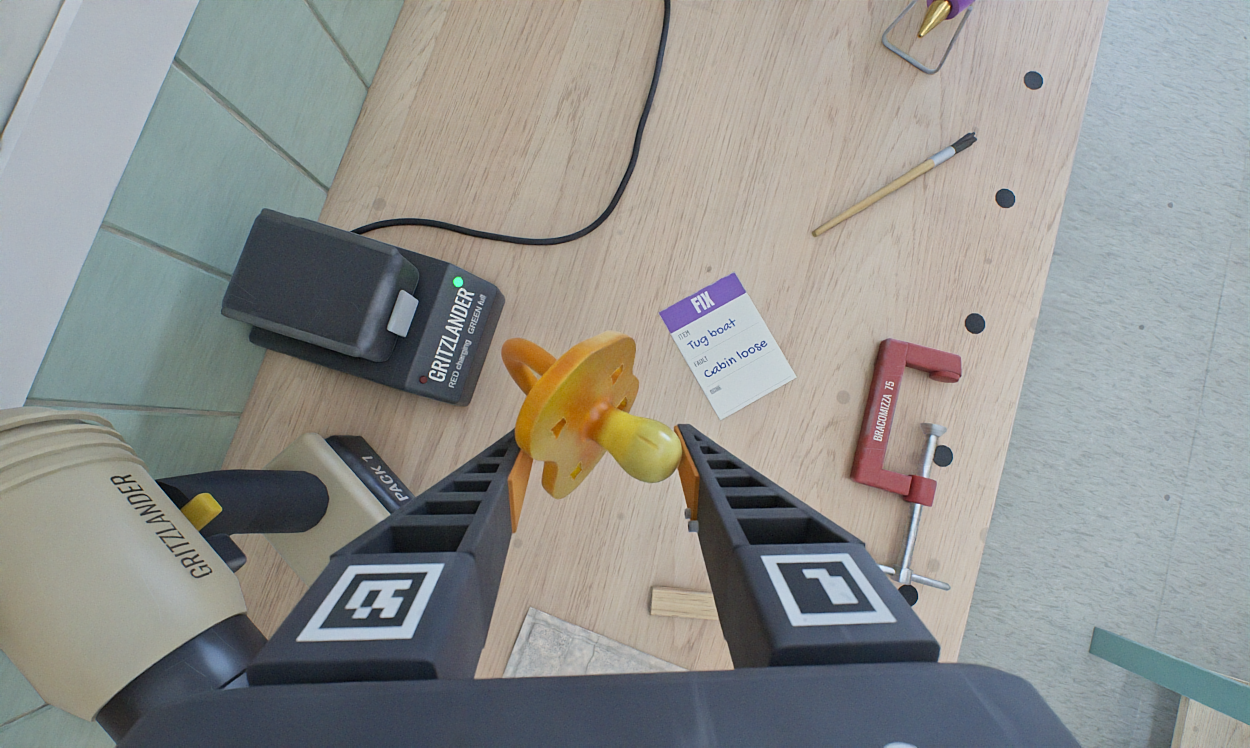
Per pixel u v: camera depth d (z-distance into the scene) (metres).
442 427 0.407
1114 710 1.283
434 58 0.435
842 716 0.053
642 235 0.426
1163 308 1.386
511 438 0.142
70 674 0.164
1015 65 0.452
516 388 0.411
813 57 0.446
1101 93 1.439
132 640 0.171
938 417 0.420
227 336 0.366
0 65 0.210
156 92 0.266
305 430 0.403
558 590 0.398
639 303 0.421
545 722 0.052
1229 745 1.089
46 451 0.183
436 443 0.405
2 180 0.217
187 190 0.302
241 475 0.278
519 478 0.126
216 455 0.390
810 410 0.417
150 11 0.252
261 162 0.348
